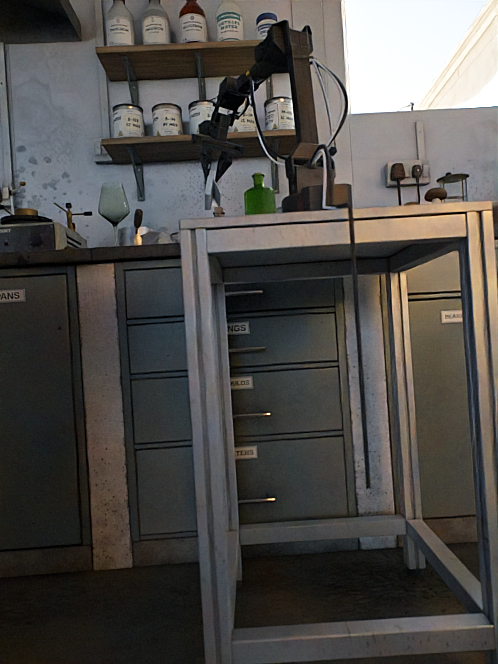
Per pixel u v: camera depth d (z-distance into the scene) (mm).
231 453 1207
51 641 1043
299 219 771
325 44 1987
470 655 917
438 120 1996
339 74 1987
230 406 1208
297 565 1310
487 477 769
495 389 771
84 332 1356
